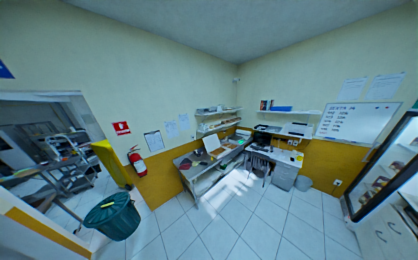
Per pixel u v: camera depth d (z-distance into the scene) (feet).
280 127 6.501
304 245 3.677
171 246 3.978
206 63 5.435
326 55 4.051
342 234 3.845
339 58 3.820
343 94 4.057
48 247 2.763
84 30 2.440
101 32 2.649
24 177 5.138
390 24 2.830
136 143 4.085
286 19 3.181
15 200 2.513
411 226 2.272
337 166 4.938
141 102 3.832
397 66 2.974
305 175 6.254
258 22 3.289
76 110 10.907
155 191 5.292
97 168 9.217
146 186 4.863
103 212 3.632
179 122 5.268
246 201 5.722
